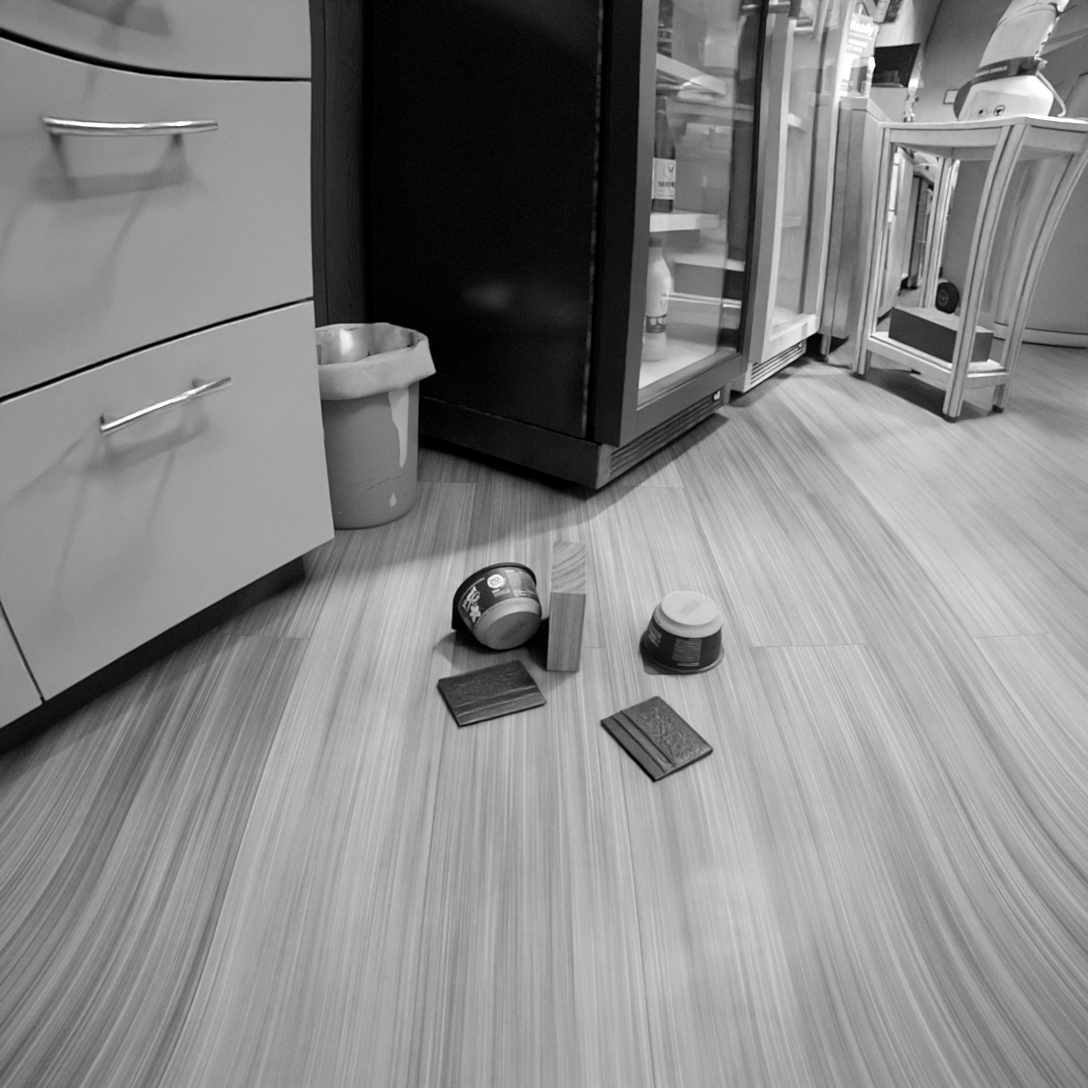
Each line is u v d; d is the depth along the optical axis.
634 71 0.805
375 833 0.611
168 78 0.498
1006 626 0.889
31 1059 0.406
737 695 0.787
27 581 0.555
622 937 0.520
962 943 0.482
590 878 0.576
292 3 0.558
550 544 1.069
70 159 0.462
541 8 0.826
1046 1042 0.428
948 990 0.451
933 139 1.442
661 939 0.517
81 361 0.540
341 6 0.967
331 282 1.227
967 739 0.698
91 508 0.600
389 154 1.109
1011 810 0.600
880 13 1.500
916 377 2.054
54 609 0.589
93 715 0.702
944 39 5.308
